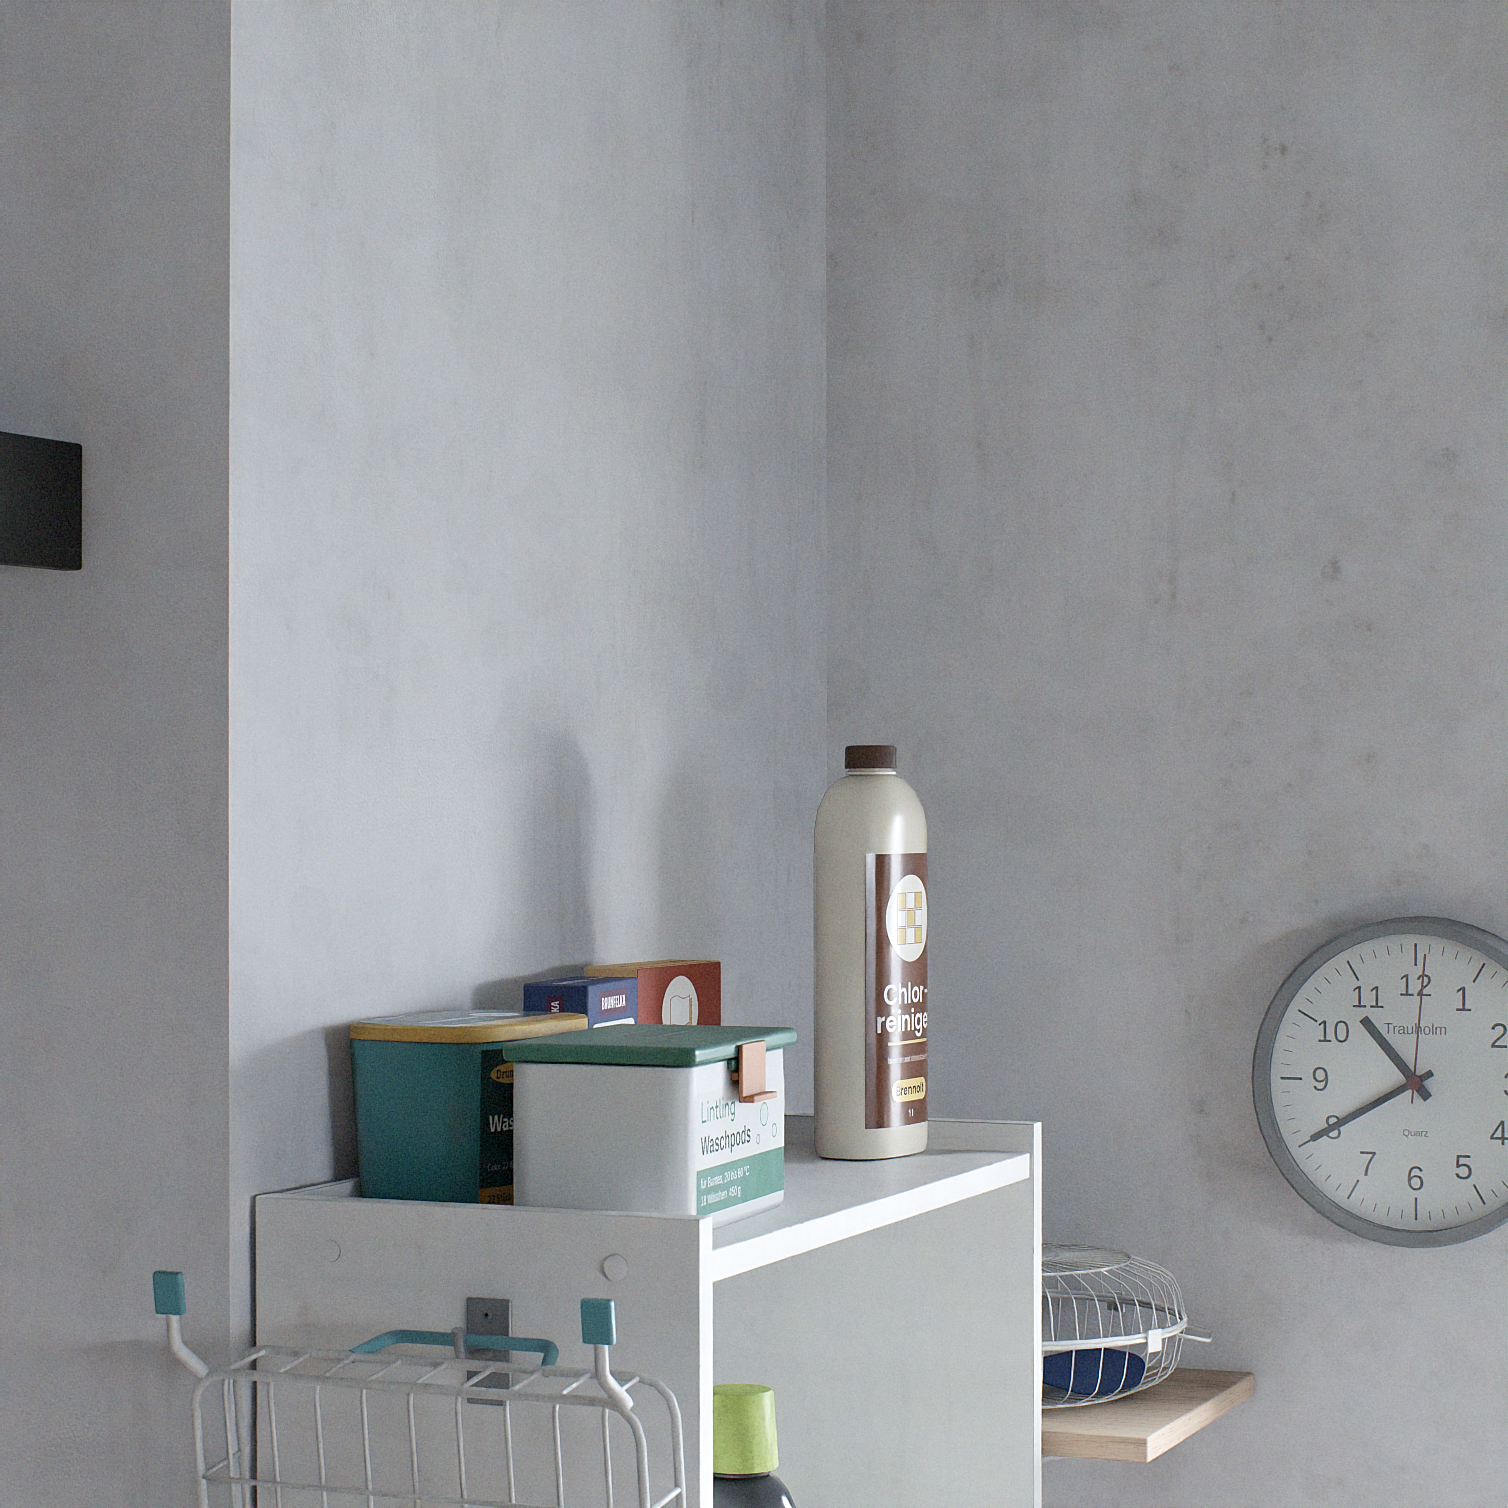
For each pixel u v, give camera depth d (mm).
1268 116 2705
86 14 2028
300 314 2062
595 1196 1968
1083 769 2759
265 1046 2021
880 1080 2372
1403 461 2662
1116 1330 2745
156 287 2007
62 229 2033
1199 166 2726
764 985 2719
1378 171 2671
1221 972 2714
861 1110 2368
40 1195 2033
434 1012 2167
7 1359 2041
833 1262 2486
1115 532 2751
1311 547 2689
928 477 2812
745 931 2684
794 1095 2775
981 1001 2791
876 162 2831
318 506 2081
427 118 2210
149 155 2010
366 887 2133
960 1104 2797
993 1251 2439
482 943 2276
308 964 2068
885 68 2829
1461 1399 2638
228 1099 1984
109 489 2018
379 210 2152
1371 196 2673
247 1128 2002
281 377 2041
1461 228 2646
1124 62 2751
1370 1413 2665
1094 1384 2583
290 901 2049
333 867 2096
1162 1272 2731
